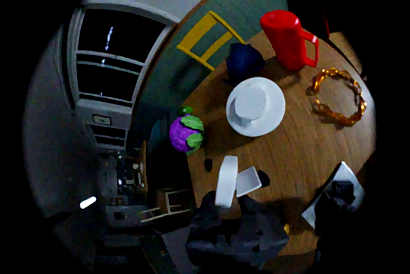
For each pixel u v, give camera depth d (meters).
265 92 0.141
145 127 1.824
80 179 1.345
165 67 0.910
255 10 0.318
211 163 0.326
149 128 1.875
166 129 1.410
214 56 0.875
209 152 0.347
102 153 2.654
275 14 0.052
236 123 0.182
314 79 0.107
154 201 2.953
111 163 3.654
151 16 0.394
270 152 0.198
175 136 0.312
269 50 0.193
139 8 0.260
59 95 0.425
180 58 0.847
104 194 2.782
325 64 0.065
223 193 0.095
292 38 0.066
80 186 1.252
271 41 0.112
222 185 0.095
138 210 2.966
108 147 2.463
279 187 0.163
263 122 0.142
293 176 0.144
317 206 0.059
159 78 1.024
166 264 0.761
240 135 0.267
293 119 0.161
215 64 0.975
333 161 0.072
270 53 0.193
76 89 0.624
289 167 0.157
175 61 0.869
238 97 0.173
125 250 0.862
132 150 2.877
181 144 0.314
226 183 0.094
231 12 0.396
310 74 0.112
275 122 0.128
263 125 0.142
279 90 0.122
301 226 0.081
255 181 0.097
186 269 0.433
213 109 0.359
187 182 1.629
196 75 1.093
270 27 0.076
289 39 0.072
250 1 0.235
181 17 0.441
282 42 0.090
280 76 0.181
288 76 0.163
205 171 0.349
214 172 0.318
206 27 0.410
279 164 0.176
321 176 0.090
